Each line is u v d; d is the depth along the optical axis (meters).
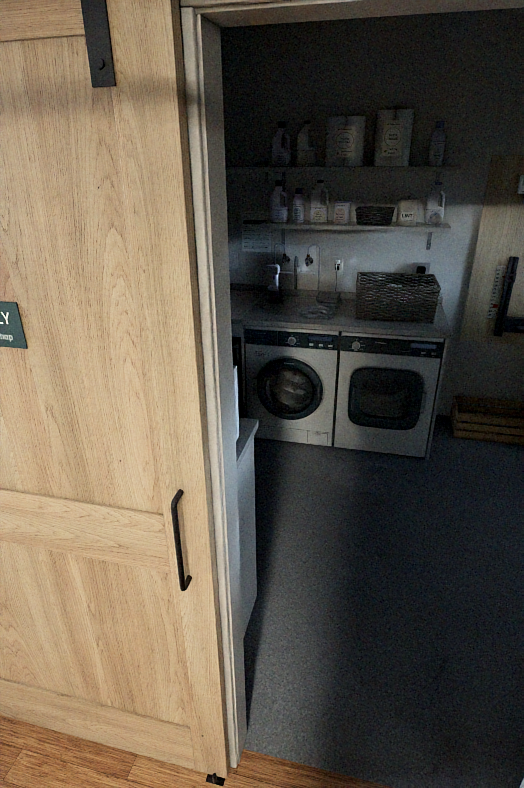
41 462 1.162
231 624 1.327
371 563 2.424
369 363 3.037
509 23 2.700
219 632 1.296
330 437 3.334
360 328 2.912
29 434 1.132
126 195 0.826
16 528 1.278
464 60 2.819
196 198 0.842
